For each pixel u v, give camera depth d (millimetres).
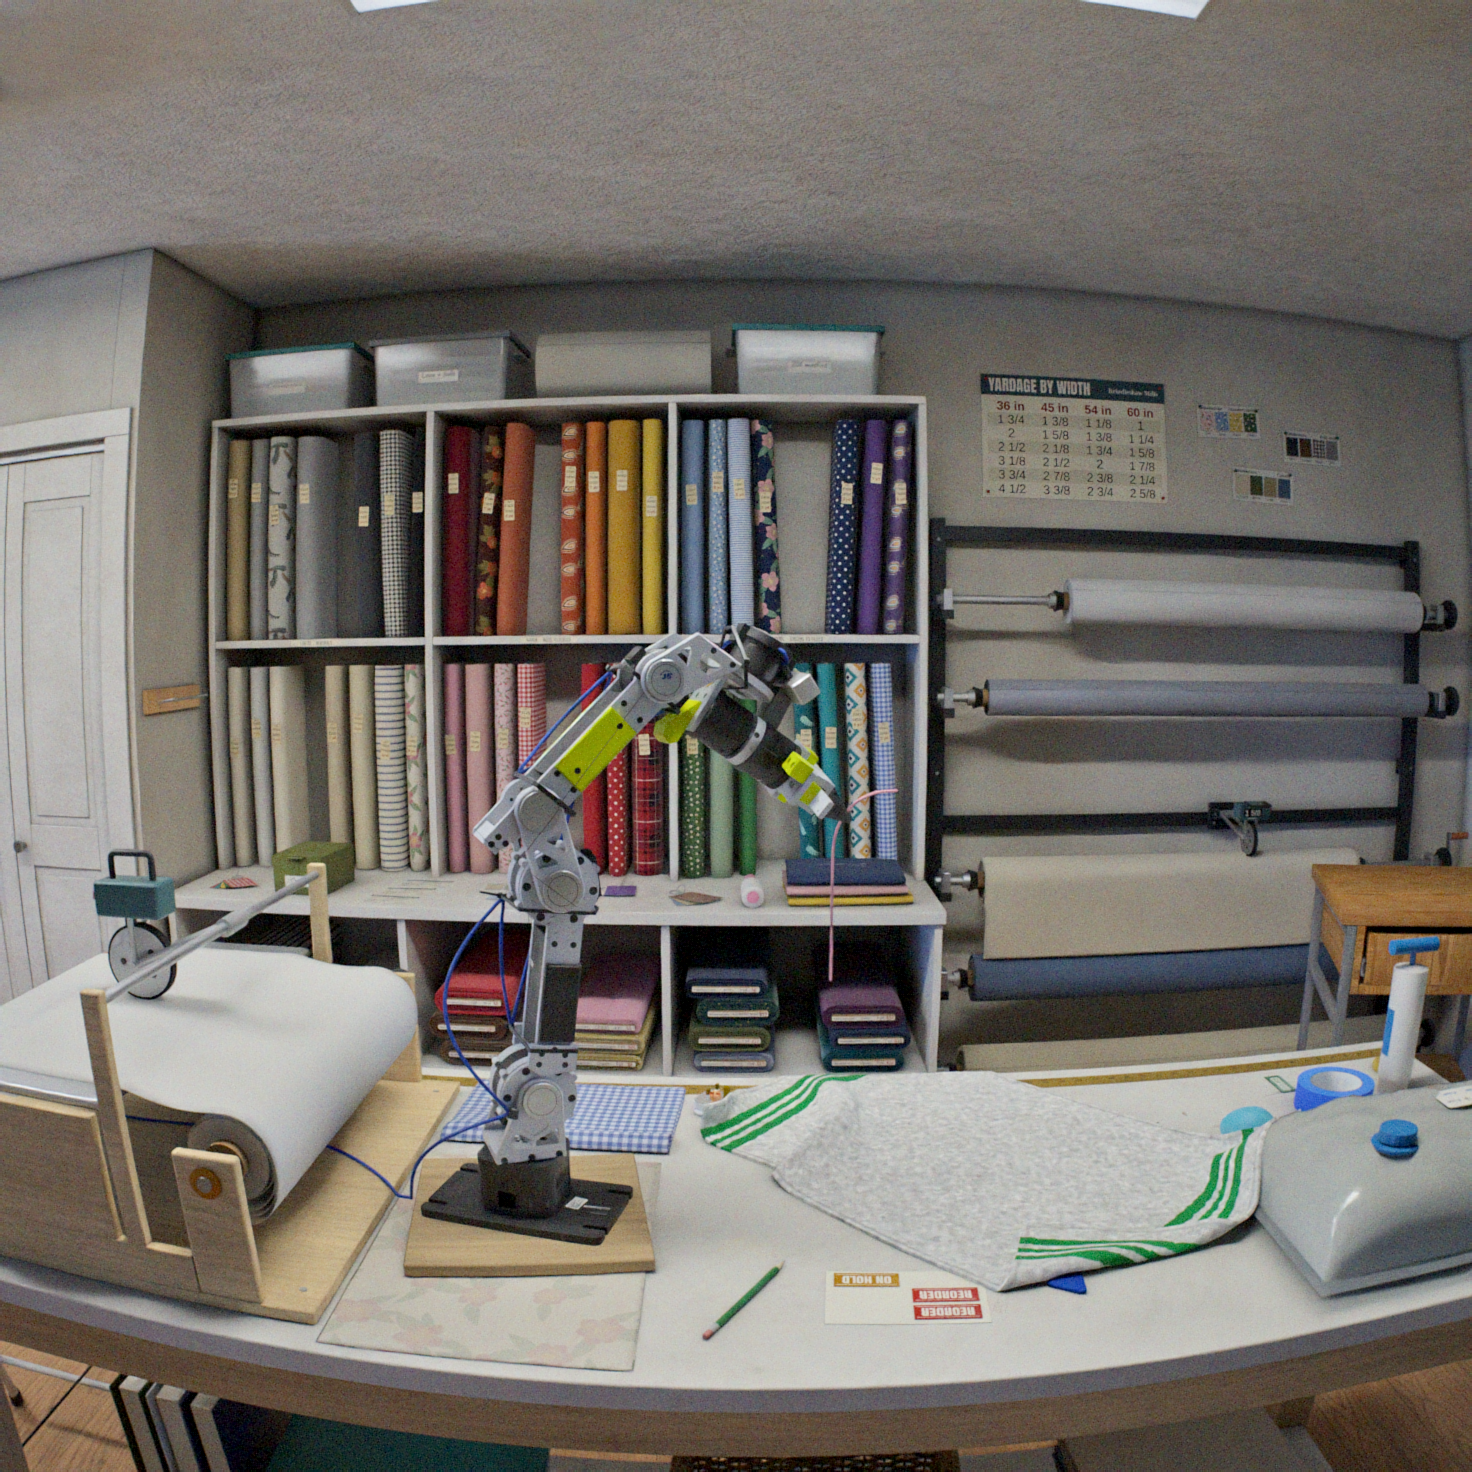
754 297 3134
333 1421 1454
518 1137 1184
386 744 2988
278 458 2917
